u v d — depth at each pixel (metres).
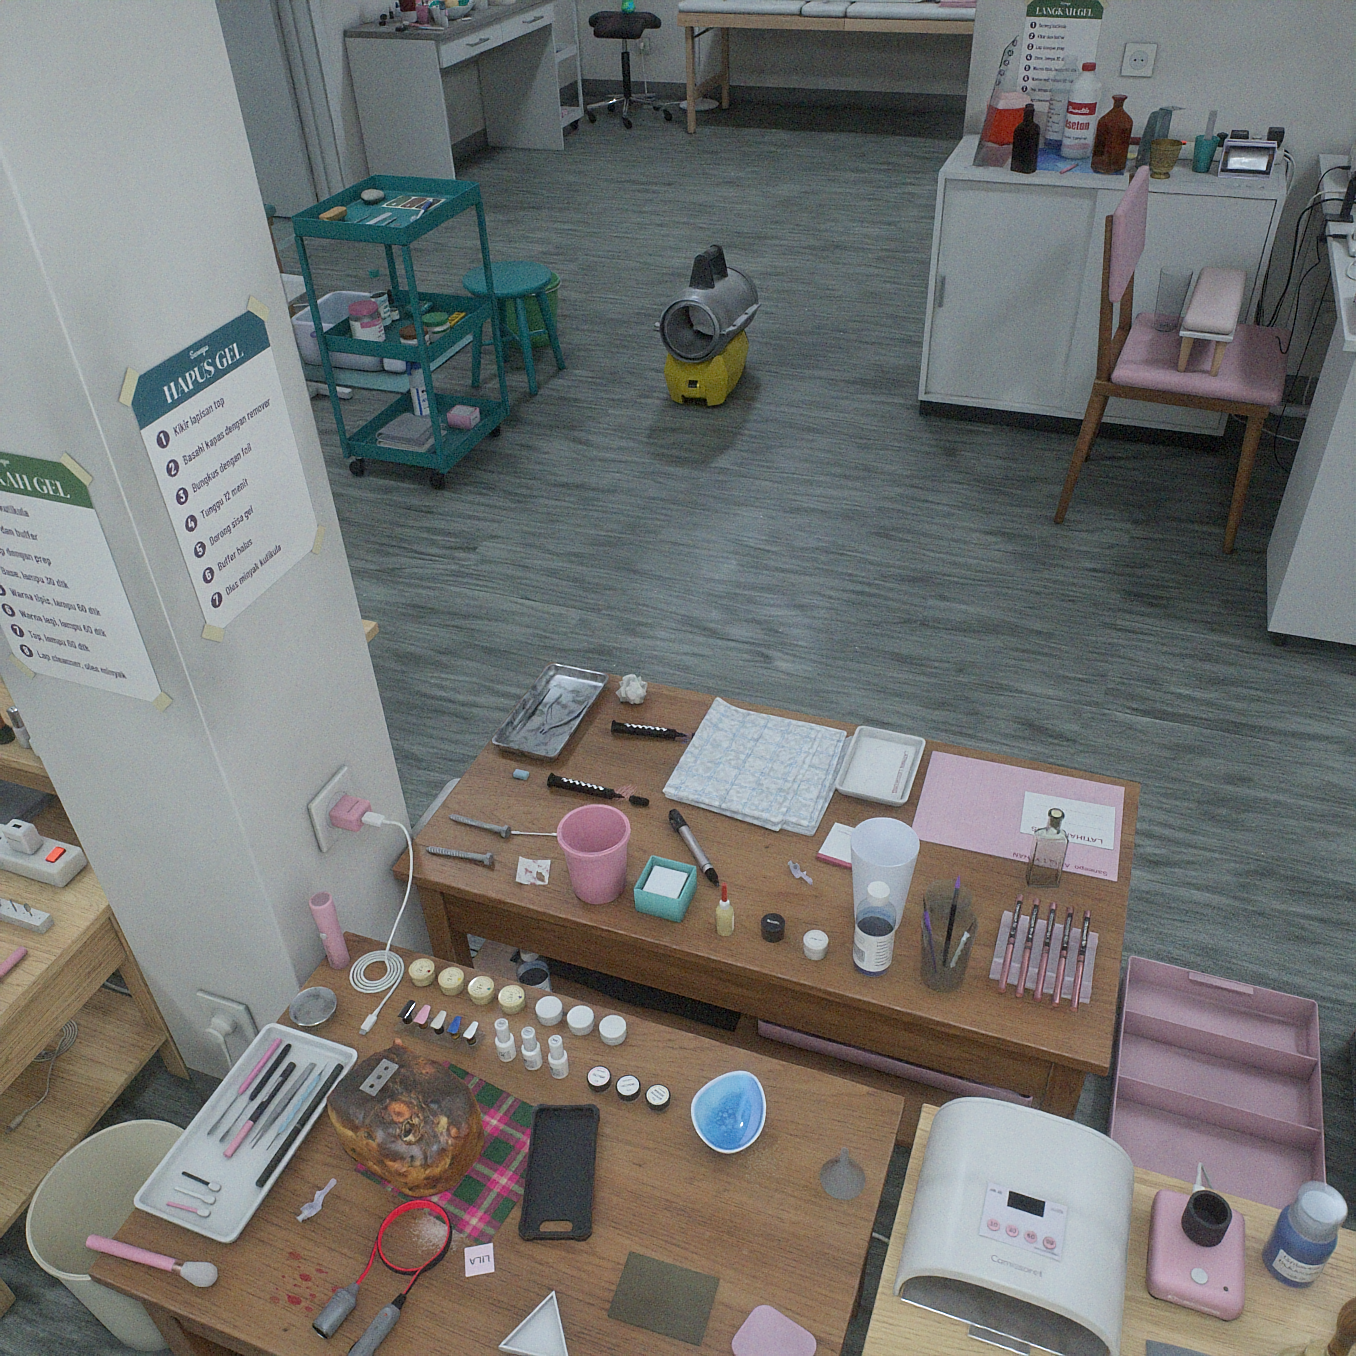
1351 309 2.484
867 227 5.407
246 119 5.597
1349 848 2.318
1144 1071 1.945
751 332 4.481
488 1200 1.338
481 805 1.848
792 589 3.102
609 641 2.949
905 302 4.665
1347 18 3.213
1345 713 2.635
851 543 3.270
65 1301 1.716
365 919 1.747
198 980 1.709
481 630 3.006
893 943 1.547
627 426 3.890
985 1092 1.755
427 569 3.243
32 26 0.977
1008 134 3.550
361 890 1.721
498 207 5.853
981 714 2.677
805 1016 1.643
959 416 3.835
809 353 4.306
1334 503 2.578
